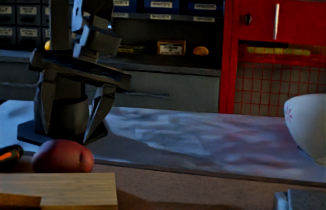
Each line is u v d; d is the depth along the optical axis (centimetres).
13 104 132.8
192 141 108.5
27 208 60.3
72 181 57.9
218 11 199.0
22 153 79.1
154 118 124.4
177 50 215.2
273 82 225.1
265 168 94.4
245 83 227.9
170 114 128.4
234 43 183.6
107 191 55.7
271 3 177.0
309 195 47.9
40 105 70.6
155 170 77.8
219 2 218.7
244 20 180.7
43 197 53.4
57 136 105.4
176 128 117.1
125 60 199.1
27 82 205.5
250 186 72.7
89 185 57.0
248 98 229.5
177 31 227.9
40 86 71.7
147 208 65.0
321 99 48.9
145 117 125.0
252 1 178.3
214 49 226.6
